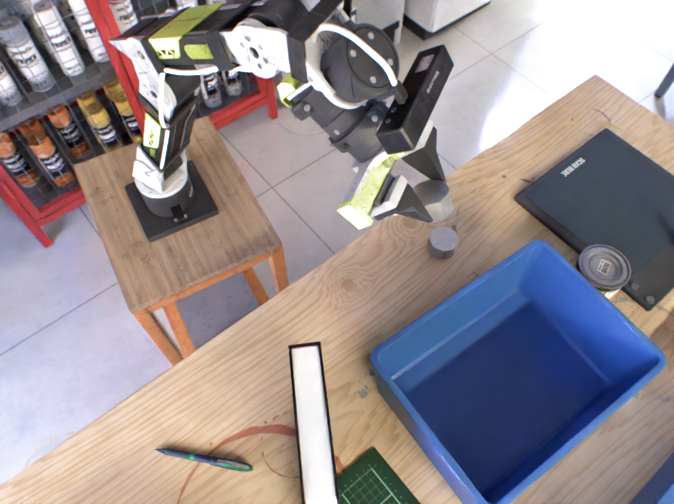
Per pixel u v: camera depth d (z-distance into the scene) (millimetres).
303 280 866
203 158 1129
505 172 980
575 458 731
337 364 796
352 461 727
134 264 1000
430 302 848
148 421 752
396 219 926
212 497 703
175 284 979
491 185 965
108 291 1814
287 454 731
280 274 1121
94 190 1085
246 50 518
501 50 2441
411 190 577
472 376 783
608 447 739
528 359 796
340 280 866
